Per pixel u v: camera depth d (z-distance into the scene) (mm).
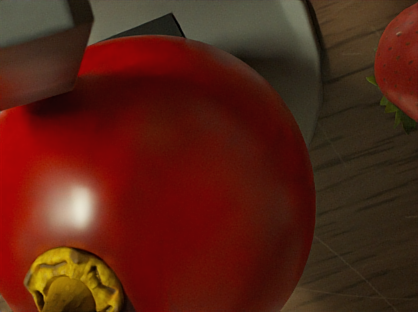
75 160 152
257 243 156
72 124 155
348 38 197
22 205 155
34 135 157
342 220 217
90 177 151
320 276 224
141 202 150
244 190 154
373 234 217
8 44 80
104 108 155
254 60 199
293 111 203
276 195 158
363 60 199
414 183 210
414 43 173
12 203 157
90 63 162
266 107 163
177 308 154
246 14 195
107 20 199
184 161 152
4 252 158
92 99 156
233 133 156
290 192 160
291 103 203
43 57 100
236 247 154
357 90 202
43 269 153
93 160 151
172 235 151
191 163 152
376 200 213
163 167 151
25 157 157
